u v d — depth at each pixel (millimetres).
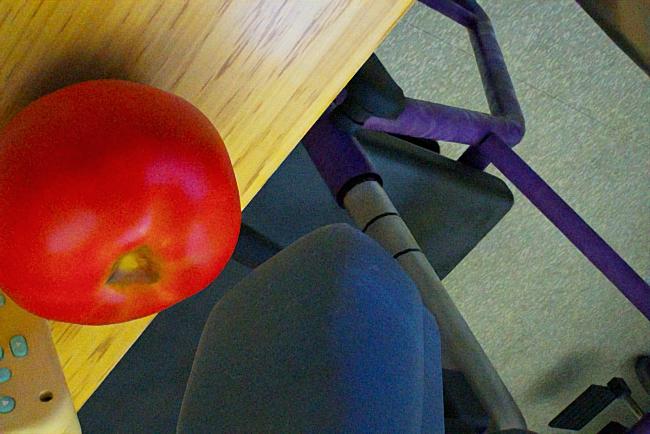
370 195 535
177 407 852
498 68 918
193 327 782
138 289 255
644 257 2235
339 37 298
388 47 1474
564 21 1584
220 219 252
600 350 2481
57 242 234
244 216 716
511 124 800
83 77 272
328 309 72
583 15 1592
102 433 835
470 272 1987
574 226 742
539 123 1742
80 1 255
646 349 2592
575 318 2305
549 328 2287
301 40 294
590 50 1659
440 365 78
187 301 757
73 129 238
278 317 75
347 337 69
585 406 2390
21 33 254
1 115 270
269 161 324
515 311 2169
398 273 80
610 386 2378
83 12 258
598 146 1861
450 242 839
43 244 234
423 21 1465
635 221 2108
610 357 2534
